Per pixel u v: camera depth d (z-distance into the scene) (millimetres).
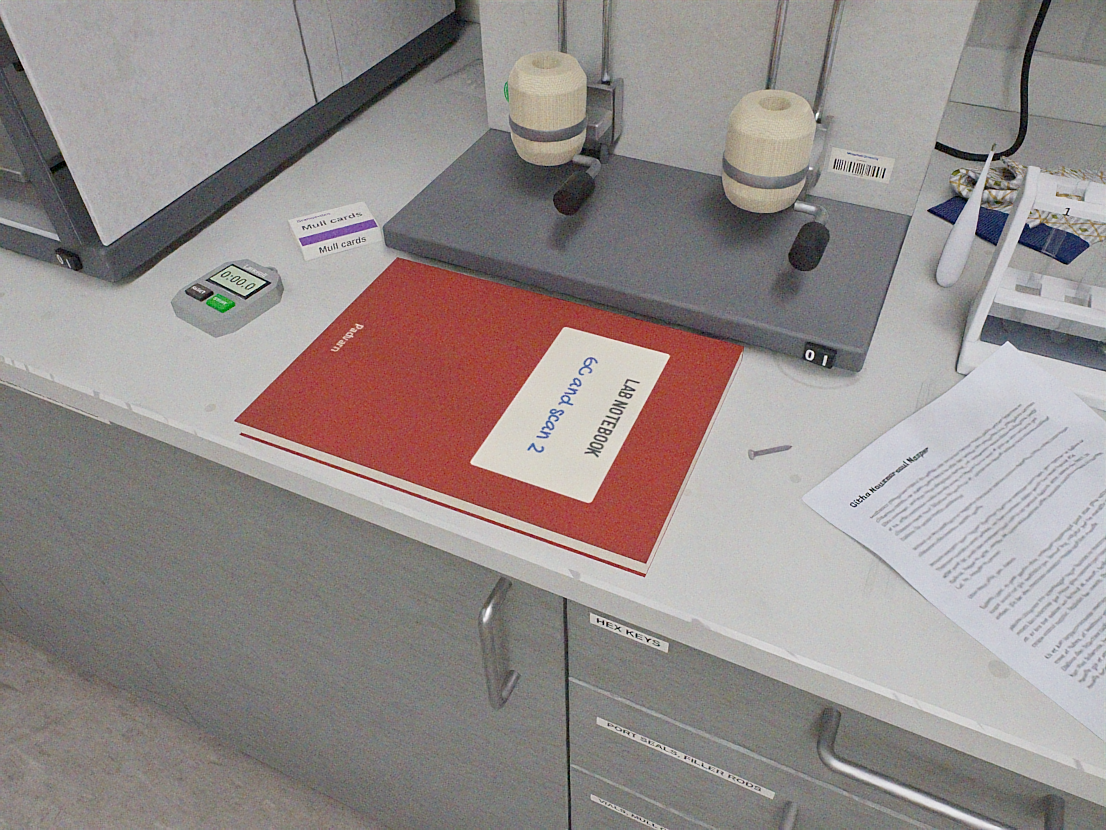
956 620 487
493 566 547
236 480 693
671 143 774
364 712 921
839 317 629
